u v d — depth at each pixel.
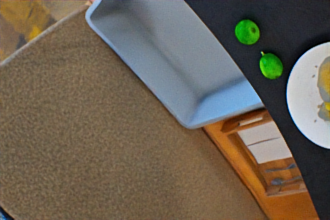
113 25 0.882
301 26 0.318
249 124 0.826
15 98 0.762
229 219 1.024
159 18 0.846
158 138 0.949
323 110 0.370
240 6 0.376
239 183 1.105
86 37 0.921
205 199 0.986
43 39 0.844
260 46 0.402
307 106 0.391
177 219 0.905
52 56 0.843
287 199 1.012
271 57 0.375
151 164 0.909
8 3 2.062
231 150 1.064
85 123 0.837
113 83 0.920
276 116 0.472
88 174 0.804
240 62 0.453
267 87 0.446
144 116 0.945
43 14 1.907
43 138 0.771
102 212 0.795
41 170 0.749
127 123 0.905
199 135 1.052
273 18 0.348
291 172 0.884
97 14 0.858
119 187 0.836
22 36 2.296
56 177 0.762
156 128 0.956
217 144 1.094
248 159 0.990
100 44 0.941
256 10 0.361
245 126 0.839
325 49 0.293
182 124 0.934
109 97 0.899
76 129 0.820
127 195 0.842
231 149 1.060
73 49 0.884
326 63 0.313
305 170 0.493
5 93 0.752
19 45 2.438
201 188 0.989
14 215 0.702
